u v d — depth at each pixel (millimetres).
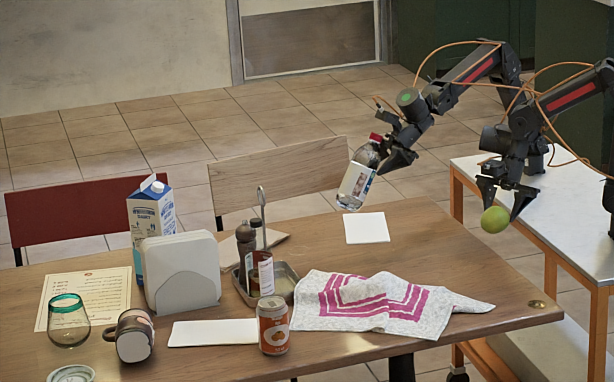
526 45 6776
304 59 7092
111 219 3269
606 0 4690
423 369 3692
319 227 2960
